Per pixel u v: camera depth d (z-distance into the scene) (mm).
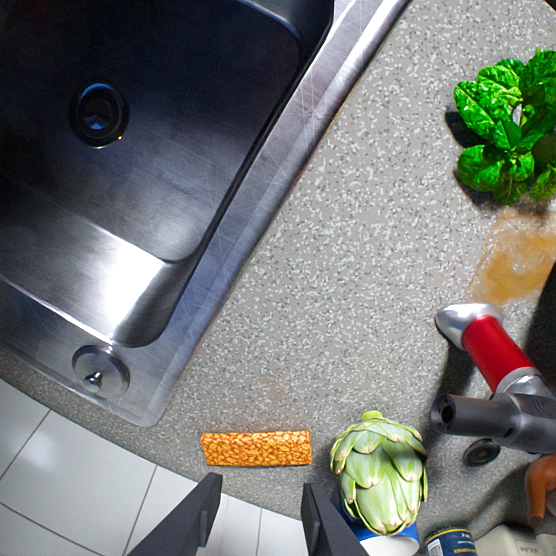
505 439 192
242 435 390
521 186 260
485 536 476
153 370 366
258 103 412
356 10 225
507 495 436
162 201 468
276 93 406
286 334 340
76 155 446
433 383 355
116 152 443
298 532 449
